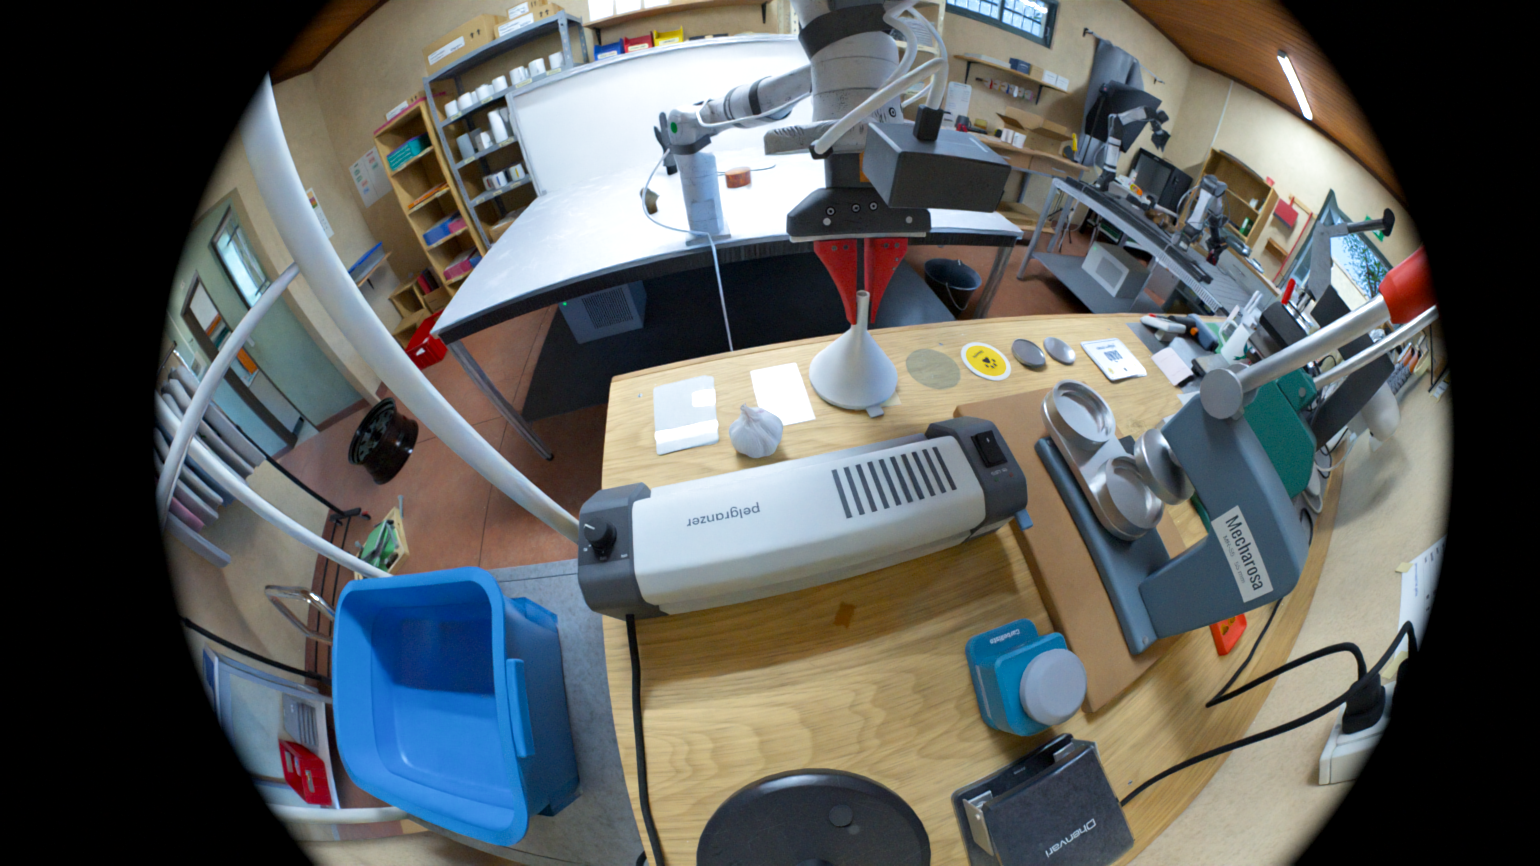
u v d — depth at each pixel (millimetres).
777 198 1009
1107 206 1279
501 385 1592
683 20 1171
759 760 203
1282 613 191
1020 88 1705
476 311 725
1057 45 1354
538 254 883
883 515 239
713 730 215
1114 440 301
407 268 1662
